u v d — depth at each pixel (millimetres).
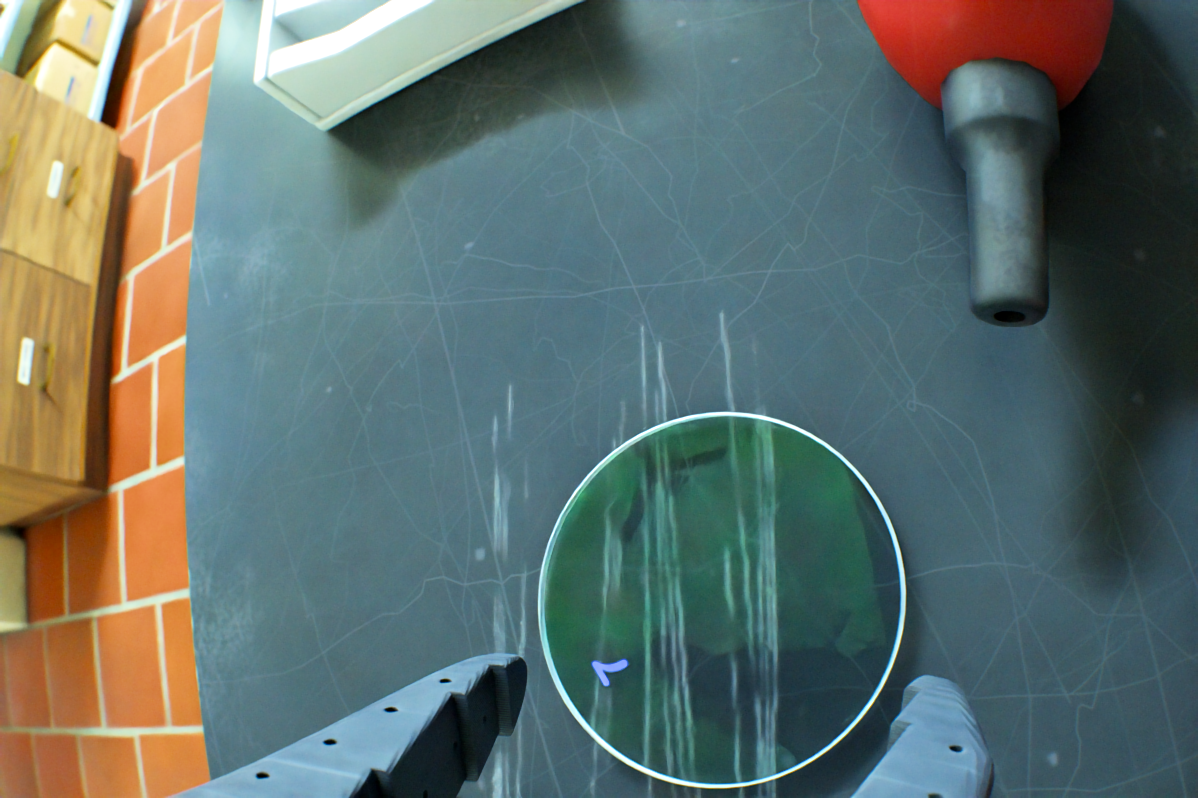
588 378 162
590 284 167
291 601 182
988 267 103
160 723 1388
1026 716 113
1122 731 104
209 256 227
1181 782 97
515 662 111
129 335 1704
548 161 179
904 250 140
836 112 152
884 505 132
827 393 141
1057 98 108
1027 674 114
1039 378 124
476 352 175
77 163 1665
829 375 141
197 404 213
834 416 139
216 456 205
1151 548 109
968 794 68
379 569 173
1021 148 103
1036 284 100
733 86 163
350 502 180
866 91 150
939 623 123
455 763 97
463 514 167
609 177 171
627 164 170
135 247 1788
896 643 125
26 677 1656
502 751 151
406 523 172
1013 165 103
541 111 184
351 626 173
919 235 139
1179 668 102
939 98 119
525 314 172
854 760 123
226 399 208
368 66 195
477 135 190
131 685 1450
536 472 162
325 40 190
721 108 163
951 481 128
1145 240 120
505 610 158
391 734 86
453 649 160
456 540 166
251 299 213
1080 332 123
